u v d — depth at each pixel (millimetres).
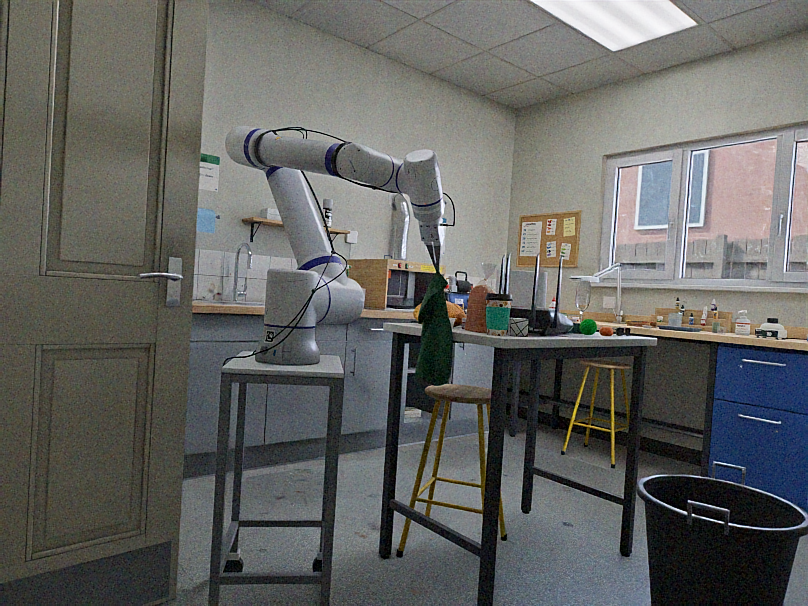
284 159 1757
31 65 1416
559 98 4671
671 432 3857
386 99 4111
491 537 1719
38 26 1422
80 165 1510
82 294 1527
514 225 4995
